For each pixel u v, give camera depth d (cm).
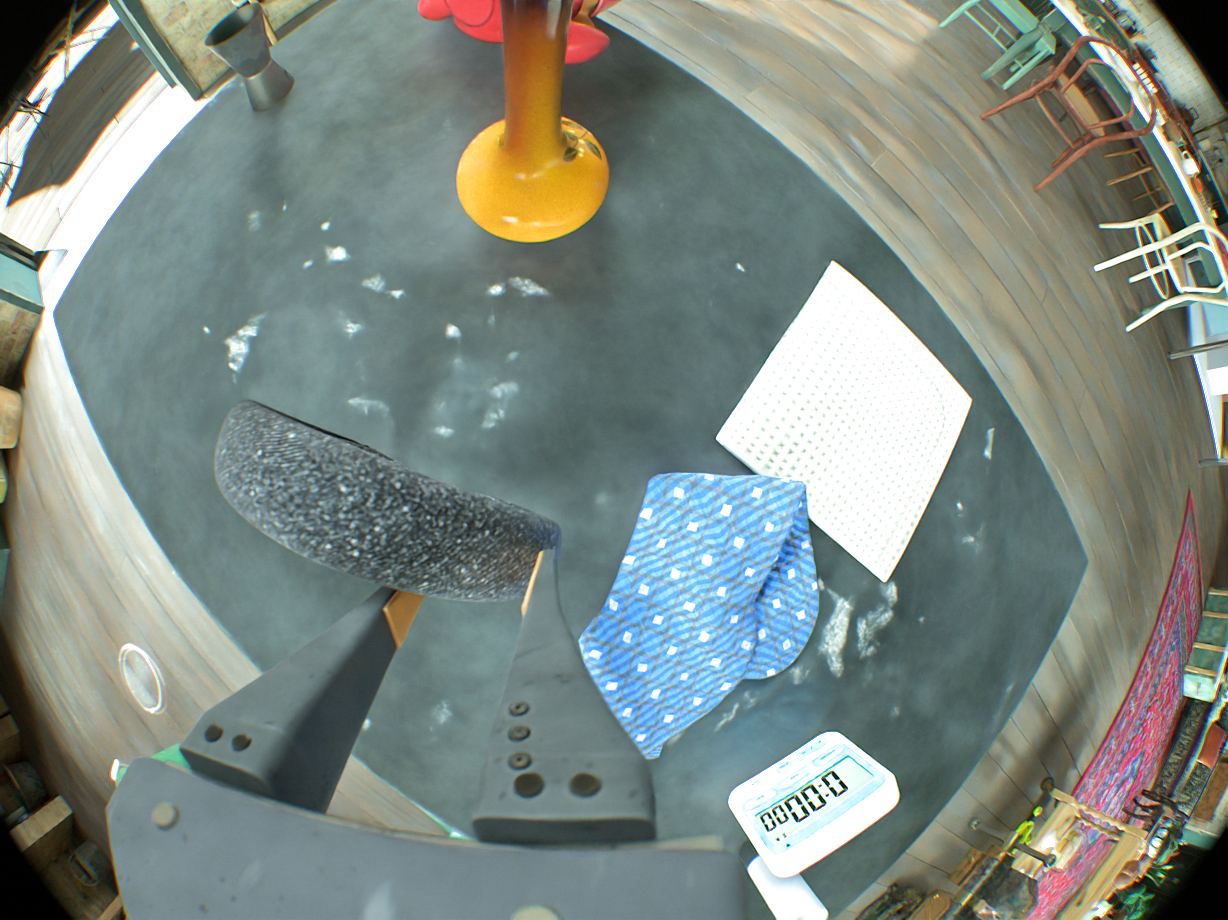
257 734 6.6
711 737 27.6
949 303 121.9
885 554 29.0
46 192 75.2
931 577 30.2
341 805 93.3
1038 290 130.5
